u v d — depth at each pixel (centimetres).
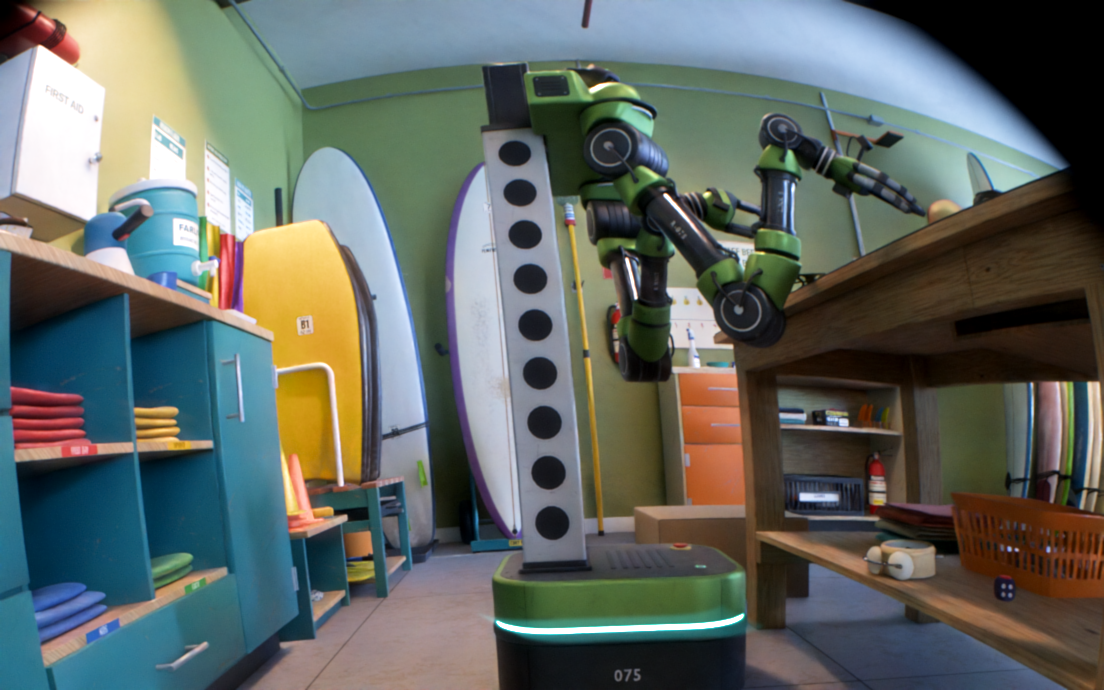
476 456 368.5
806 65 282.7
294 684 175.5
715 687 128.3
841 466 390.8
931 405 162.9
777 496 176.4
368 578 277.3
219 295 216.9
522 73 107.0
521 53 317.8
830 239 348.0
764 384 167.8
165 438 140.0
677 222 98.9
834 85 299.9
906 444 173.6
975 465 380.1
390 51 307.5
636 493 411.9
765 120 80.3
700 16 250.7
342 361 251.2
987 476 380.9
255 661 190.5
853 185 80.2
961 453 379.3
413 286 384.8
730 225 109.8
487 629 211.2
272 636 204.7
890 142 301.1
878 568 114.7
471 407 363.5
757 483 176.0
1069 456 323.0
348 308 243.1
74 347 111.6
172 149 196.3
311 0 236.4
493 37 296.6
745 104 322.8
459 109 344.3
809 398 380.6
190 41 188.4
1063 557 90.2
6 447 78.6
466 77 335.6
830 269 354.9
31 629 86.1
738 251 358.9
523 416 129.4
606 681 130.1
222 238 210.9
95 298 106.7
